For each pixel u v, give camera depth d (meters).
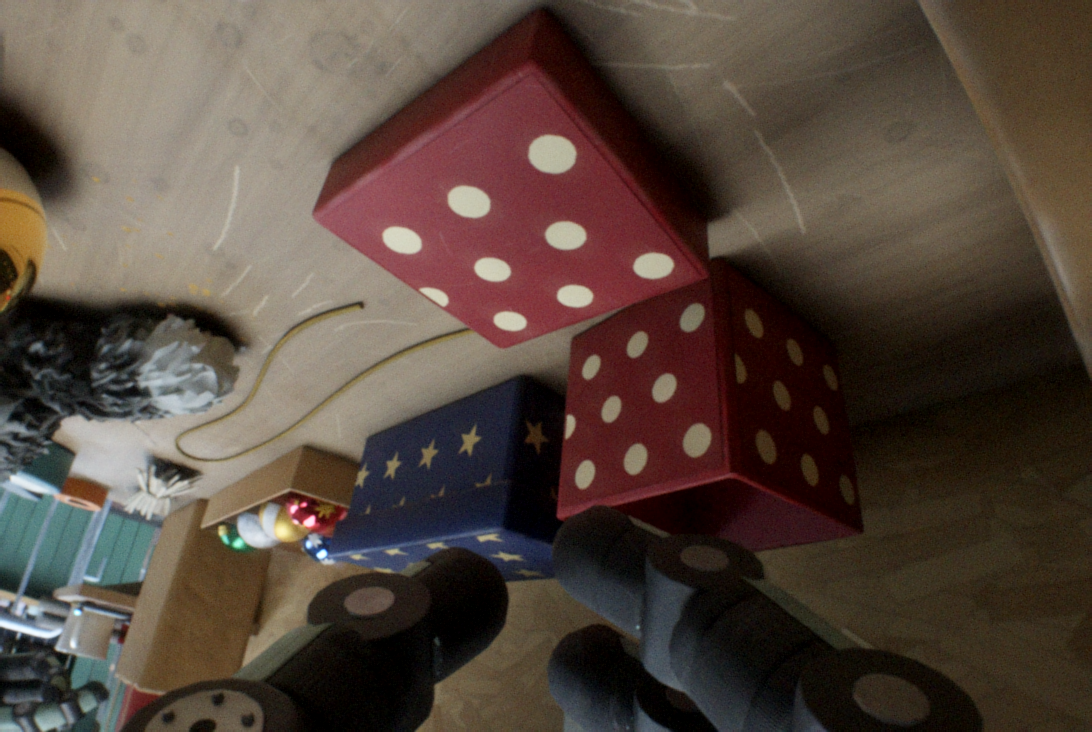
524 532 0.274
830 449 0.220
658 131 0.175
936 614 0.261
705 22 0.144
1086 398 0.247
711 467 0.184
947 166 0.172
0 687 0.530
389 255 0.200
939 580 0.266
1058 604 0.225
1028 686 0.220
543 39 0.140
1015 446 0.264
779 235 0.207
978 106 0.083
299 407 0.383
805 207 0.194
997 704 0.226
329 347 0.309
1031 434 0.261
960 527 0.269
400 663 0.107
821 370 0.239
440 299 0.219
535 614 0.454
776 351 0.219
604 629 0.138
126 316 0.294
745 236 0.209
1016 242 0.194
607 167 0.158
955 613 0.255
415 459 0.353
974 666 0.240
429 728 0.487
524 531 0.274
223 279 0.265
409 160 0.163
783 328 0.230
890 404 0.302
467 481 0.306
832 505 0.207
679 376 0.210
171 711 0.077
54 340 0.288
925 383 0.280
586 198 0.169
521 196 0.171
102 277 0.272
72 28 0.157
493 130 0.152
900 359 0.265
